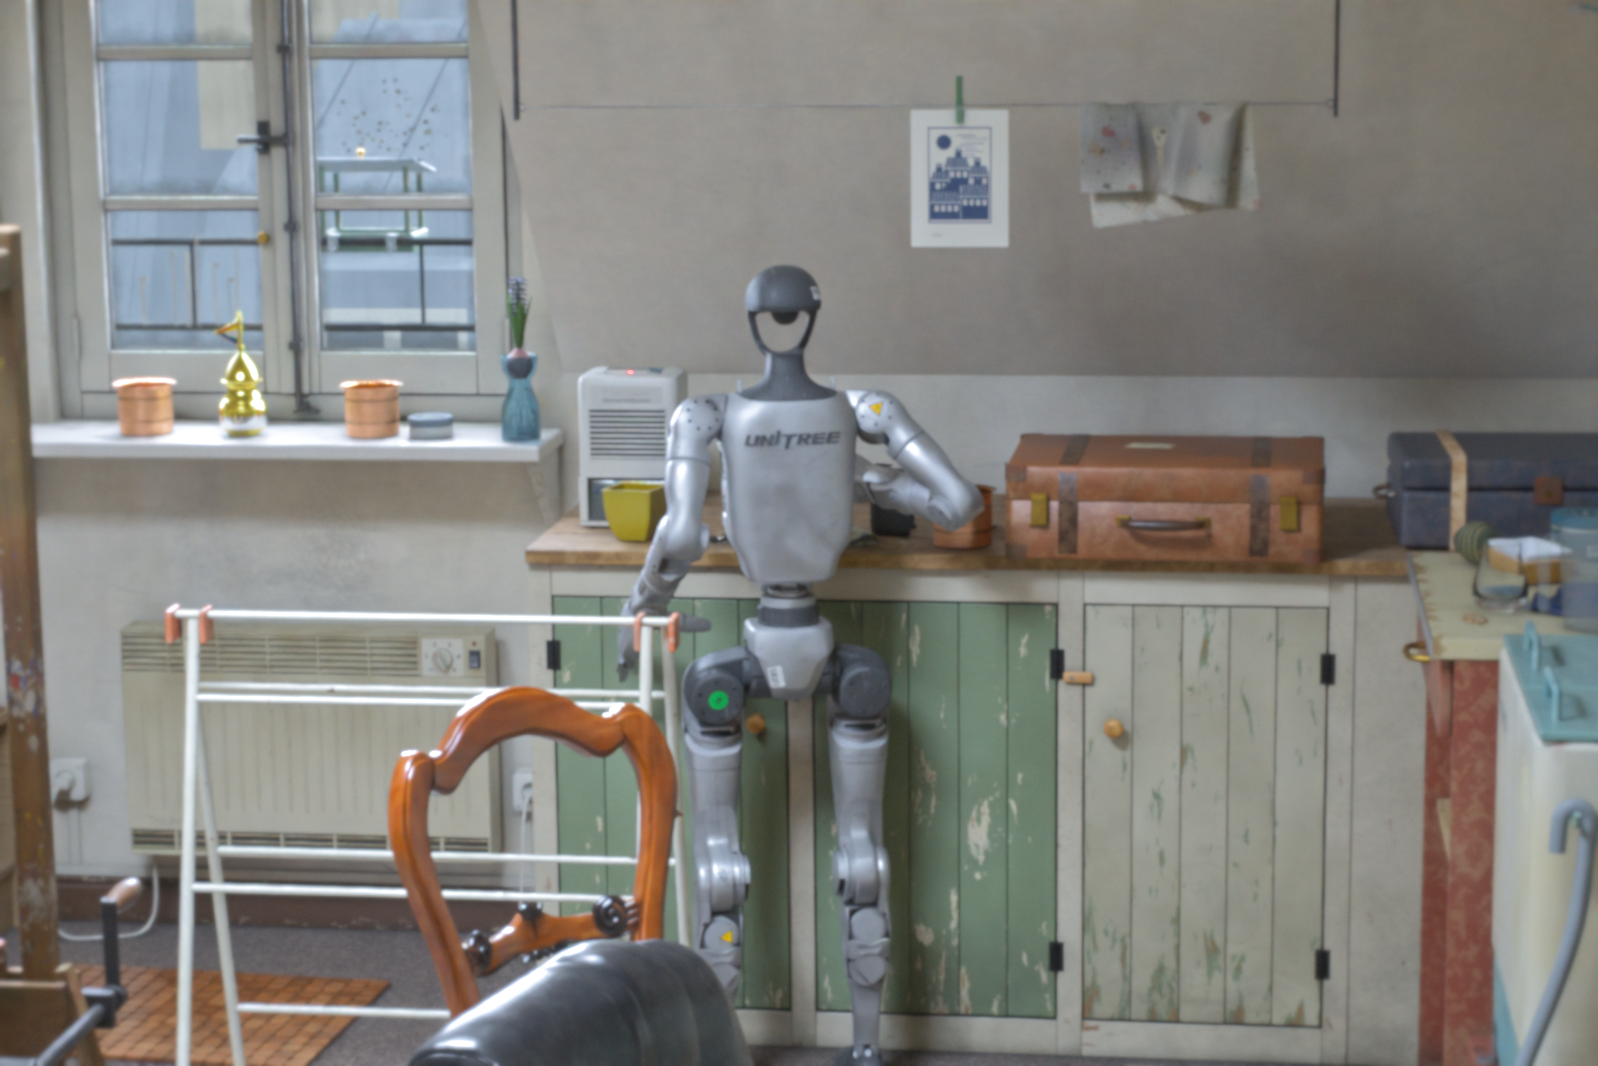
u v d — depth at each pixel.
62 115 6.019
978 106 5.286
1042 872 5.358
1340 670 5.232
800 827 5.401
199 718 4.220
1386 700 5.233
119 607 6.109
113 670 6.133
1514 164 5.276
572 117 5.393
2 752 6.130
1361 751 5.253
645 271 5.676
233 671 5.978
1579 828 3.909
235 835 6.025
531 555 5.360
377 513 6.008
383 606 6.039
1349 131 5.252
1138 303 5.623
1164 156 5.023
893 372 5.827
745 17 5.179
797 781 5.387
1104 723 5.300
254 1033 5.545
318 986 5.782
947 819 5.365
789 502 5.031
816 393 5.022
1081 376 5.787
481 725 3.837
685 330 5.790
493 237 5.940
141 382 5.965
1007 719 5.329
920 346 5.765
